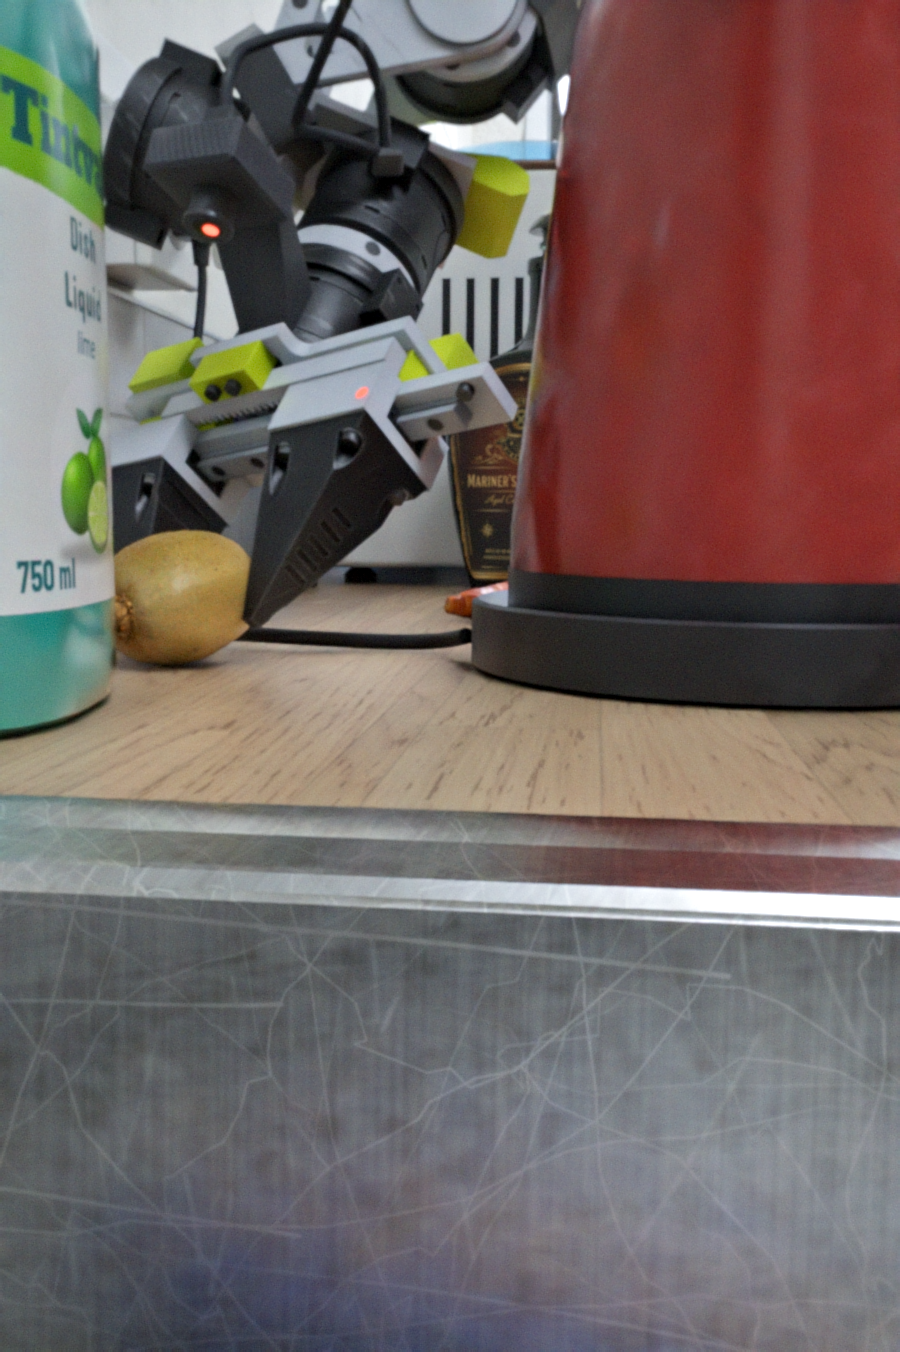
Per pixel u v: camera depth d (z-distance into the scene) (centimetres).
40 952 17.3
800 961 16.2
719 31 33.3
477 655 39.9
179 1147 17.3
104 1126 17.4
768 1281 16.5
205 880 17.2
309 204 49.5
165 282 72.1
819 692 32.6
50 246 27.8
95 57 30.8
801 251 33.0
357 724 30.4
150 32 76.7
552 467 37.3
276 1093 17.1
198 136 40.3
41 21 27.1
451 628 55.1
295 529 40.0
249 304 44.6
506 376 73.8
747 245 33.2
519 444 73.8
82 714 31.5
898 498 33.6
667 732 29.6
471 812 20.0
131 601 39.1
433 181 49.7
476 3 46.1
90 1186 17.5
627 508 35.0
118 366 70.6
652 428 34.5
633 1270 16.7
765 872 17.3
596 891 16.7
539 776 24.6
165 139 40.9
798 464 33.2
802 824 19.4
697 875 17.2
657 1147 16.5
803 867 17.6
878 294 33.3
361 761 25.9
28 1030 17.4
